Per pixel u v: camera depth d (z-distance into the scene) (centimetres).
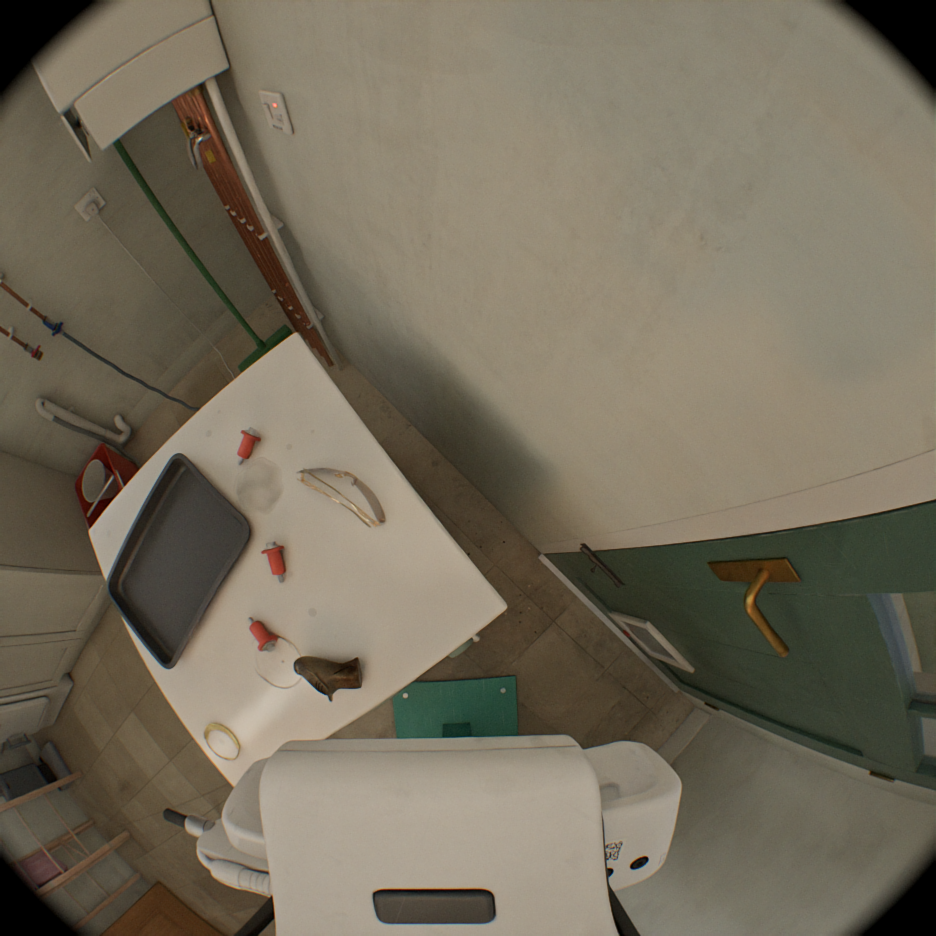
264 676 47.4
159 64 17.4
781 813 51.1
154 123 48.1
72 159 33.6
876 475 16.9
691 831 72.0
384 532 53.2
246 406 55.9
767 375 21.8
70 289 65.4
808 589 31.1
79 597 91.1
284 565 51.3
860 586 23.1
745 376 23.8
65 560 81.7
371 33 17.0
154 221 78.0
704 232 18.0
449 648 50.3
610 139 17.1
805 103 6.1
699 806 79.8
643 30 8.4
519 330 44.7
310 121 34.4
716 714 108.7
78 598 90.7
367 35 17.3
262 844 7.8
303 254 84.8
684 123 12.6
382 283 64.0
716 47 6.8
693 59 8.4
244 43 22.0
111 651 114.7
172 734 109.9
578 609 134.3
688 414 32.4
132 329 101.9
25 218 32.0
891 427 14.0
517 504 111.0
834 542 24.3
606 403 42.2
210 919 72.1
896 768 21.3
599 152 18.6
